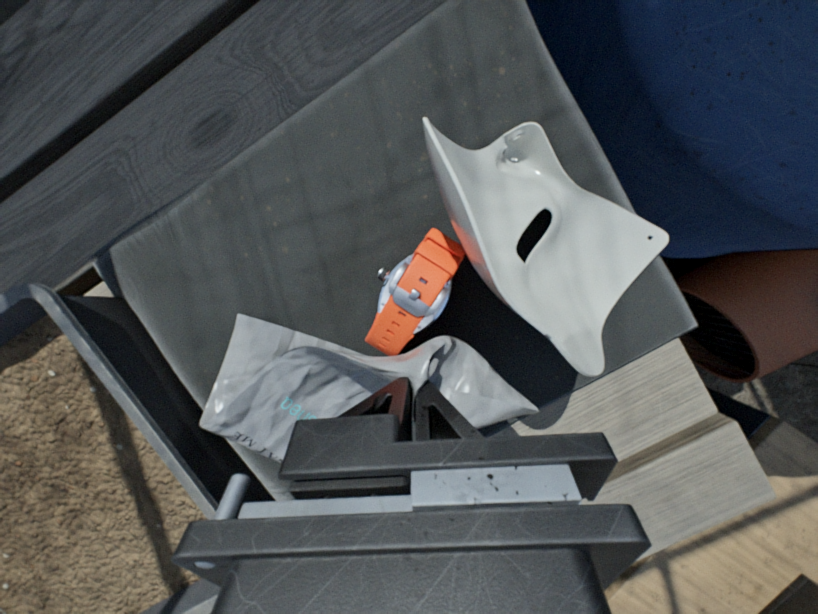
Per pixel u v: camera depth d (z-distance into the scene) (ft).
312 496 0.300
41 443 0.724
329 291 0.768
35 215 0.777
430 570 0.220
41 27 0.714
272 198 0.739
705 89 0.748
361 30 0.686
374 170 0.722
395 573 0.220
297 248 0.756
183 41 0.718
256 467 0.800
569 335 0.549
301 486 0.294
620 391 0.780
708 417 0.829
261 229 0.752
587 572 0.213
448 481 0.261
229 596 0.220
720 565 1.520
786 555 1.497
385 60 0.686
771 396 3.137
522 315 0.406
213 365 0.774
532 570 0.214
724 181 0.864
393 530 0.230
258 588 0.221
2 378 0.703
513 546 0.219
